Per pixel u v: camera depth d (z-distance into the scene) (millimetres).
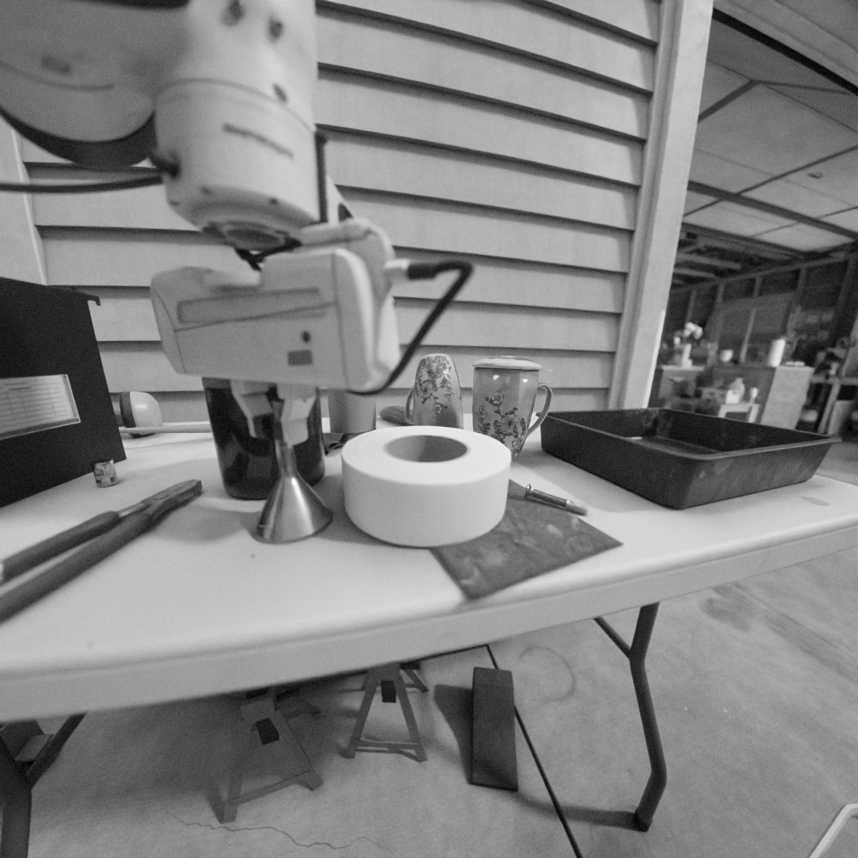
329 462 393
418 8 563
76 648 130
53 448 297
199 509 263
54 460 298
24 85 120
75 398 321
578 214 756
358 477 216
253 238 192
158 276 188
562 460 417
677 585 217
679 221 800
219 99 126
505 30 608
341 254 143
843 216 2621
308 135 157
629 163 753
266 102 135
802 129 1665
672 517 264
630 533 238
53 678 127
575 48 648
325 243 160
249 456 267
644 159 756
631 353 882
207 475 341
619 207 780
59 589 163
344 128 597
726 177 2231
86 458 333
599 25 650
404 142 635
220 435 265
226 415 256
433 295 729
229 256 615
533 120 679
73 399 318
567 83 670
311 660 158
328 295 151
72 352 317
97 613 149
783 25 875
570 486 329
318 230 157
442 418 444
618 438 311
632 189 781
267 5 125
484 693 692
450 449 304
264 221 158
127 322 600
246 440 263
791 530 243
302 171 158
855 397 3972
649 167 755
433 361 455
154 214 560
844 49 919
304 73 152
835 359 4325
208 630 145
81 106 136
